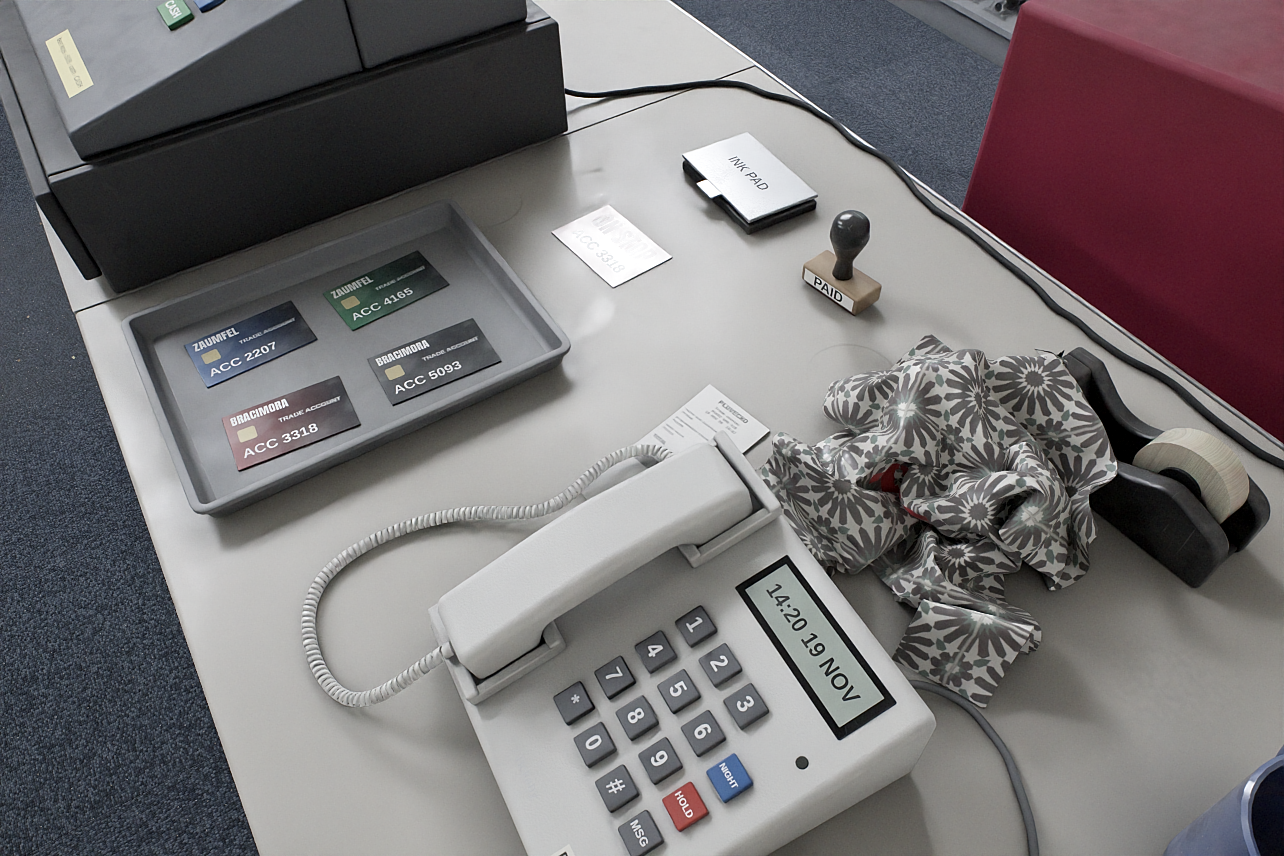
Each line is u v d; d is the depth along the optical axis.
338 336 0.719
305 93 0.742
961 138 2.512
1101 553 0.585
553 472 0.635
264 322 0.728
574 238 0.790
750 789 0.448
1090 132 0.801
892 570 0.574
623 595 0.518
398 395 0.676
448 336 0.714
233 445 0.651
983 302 0.730
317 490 0.631
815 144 0.870
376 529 0.610
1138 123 0.767
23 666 1.600
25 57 0.788
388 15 0.737
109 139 0.688
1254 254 0.757
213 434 0.659
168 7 0.728
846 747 0.447
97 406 1.976
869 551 0.567
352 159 0.786
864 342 0.706
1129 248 0.834
